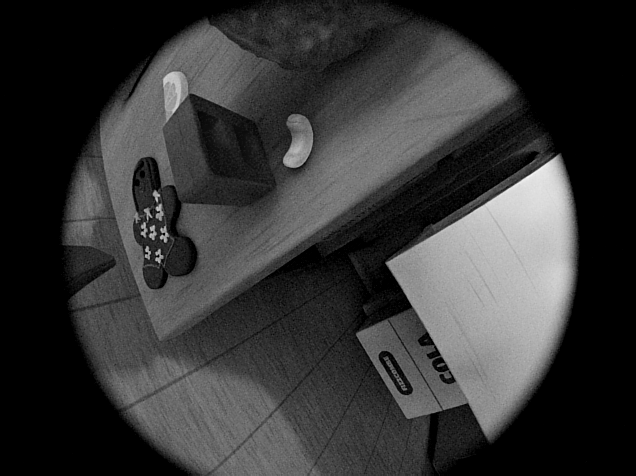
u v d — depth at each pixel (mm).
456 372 172
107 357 237
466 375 168
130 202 250
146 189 212
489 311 157
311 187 132
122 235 273
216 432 291
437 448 635
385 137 110
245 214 160
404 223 934
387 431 582
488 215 150
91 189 310
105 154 288
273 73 135
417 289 180
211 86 163
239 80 149
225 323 396
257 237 157
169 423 253
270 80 137
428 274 175
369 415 562
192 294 204
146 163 204
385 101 107
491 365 158
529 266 141
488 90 85
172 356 303
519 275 145
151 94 209
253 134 139
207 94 166
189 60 174
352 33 82
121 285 293
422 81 98
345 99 116
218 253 179
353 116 116
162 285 225
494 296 154
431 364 507
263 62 138
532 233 138
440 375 499
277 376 422
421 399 526
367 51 107
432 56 93
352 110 115
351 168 120
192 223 191
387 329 549
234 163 116
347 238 508
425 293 178
